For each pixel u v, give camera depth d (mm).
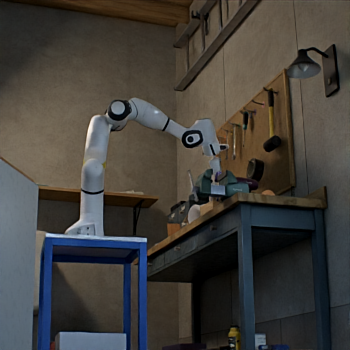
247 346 2567
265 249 3146
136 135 4819
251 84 3724
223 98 4109
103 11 4944
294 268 3079
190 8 4876
